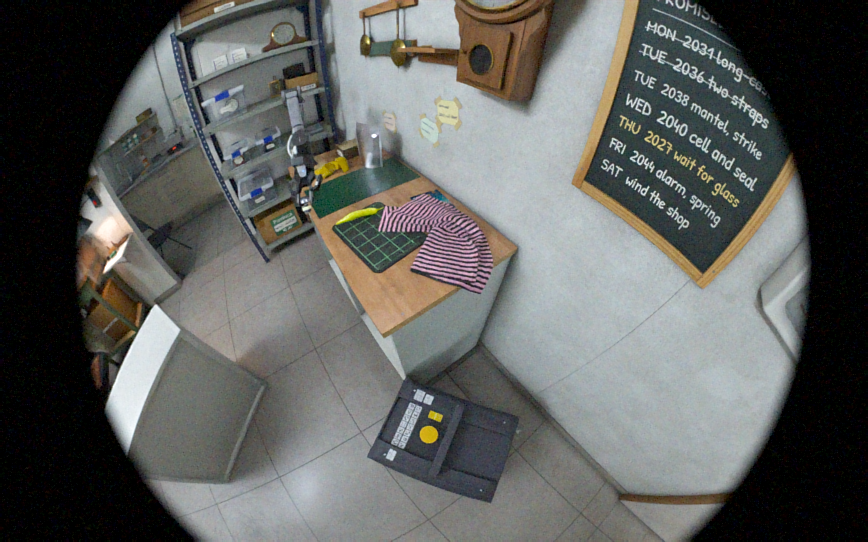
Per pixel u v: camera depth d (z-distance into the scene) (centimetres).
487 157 73.0
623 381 64.7
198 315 142.8
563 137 49.7
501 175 72.3
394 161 115.0
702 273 33.7
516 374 125.9
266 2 66.7
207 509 56.7
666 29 17.7
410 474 72.1
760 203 18.3
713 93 18.0
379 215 87.4
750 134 15.5
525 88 46.4
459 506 89.1
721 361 33.0
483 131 68.5
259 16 80.8
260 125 140.2
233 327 141.9
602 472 92.5
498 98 57.6
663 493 55.8
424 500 90.8
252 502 72.0
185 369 64.8
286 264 182.4
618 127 37.3
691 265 35.2
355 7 76.0
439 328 85.7
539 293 83.5
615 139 39.2
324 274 178.1
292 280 172.7
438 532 79.0
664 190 35.4
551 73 42.3
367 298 65.8
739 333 28.0
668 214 36.7
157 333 58.5
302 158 65.2
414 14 58.1
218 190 229.4
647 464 62.9
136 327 102.0
